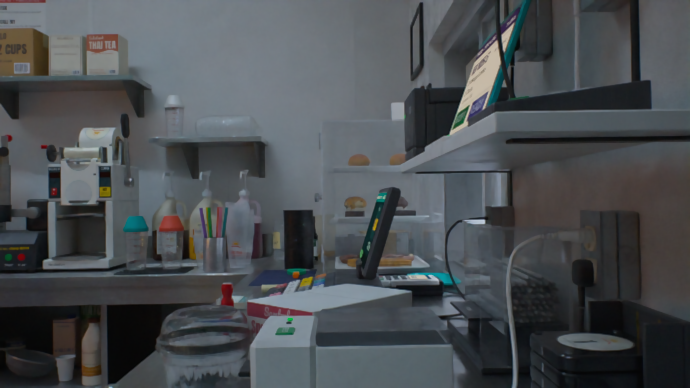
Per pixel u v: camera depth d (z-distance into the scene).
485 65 0.869
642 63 0.670
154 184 2.778
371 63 2.799
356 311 0.590
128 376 0.807
